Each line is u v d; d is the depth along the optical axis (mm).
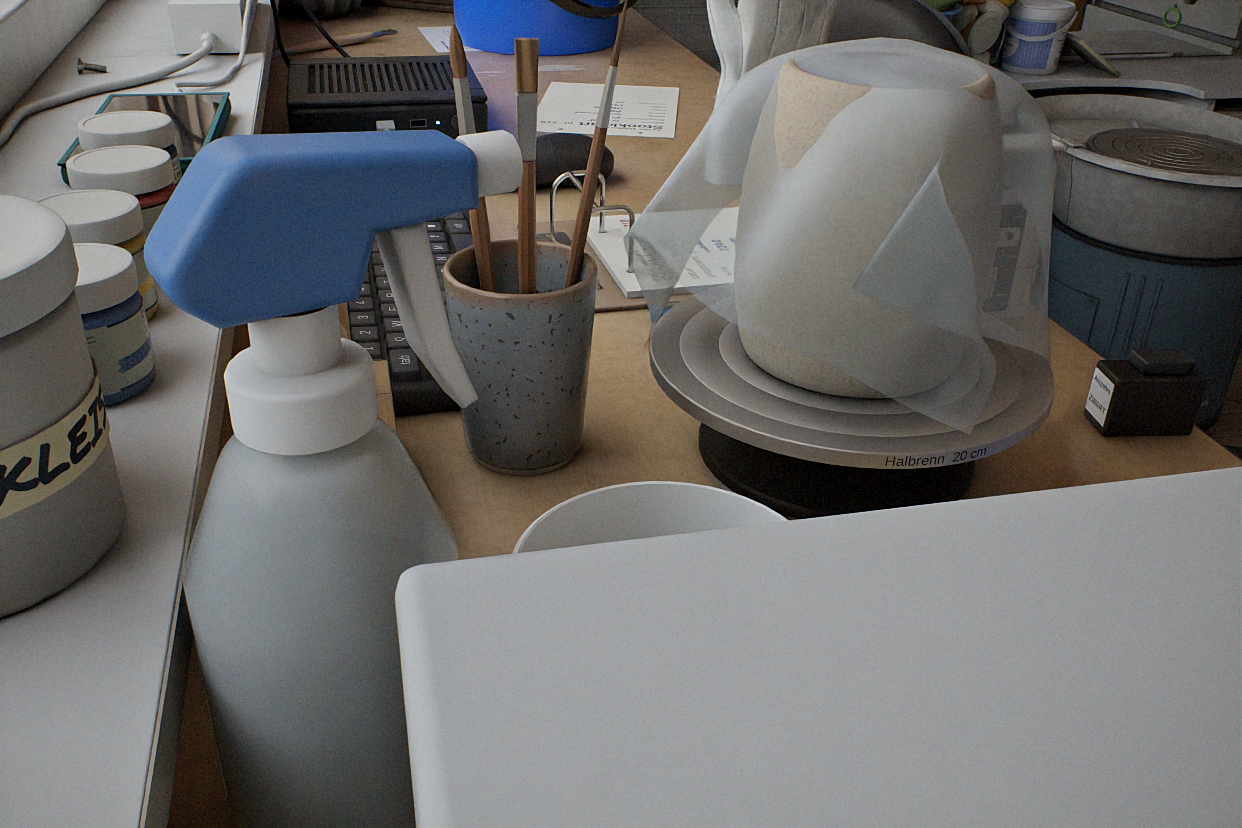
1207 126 2137
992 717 213
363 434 288
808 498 539
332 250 265
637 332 719
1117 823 191
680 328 584
